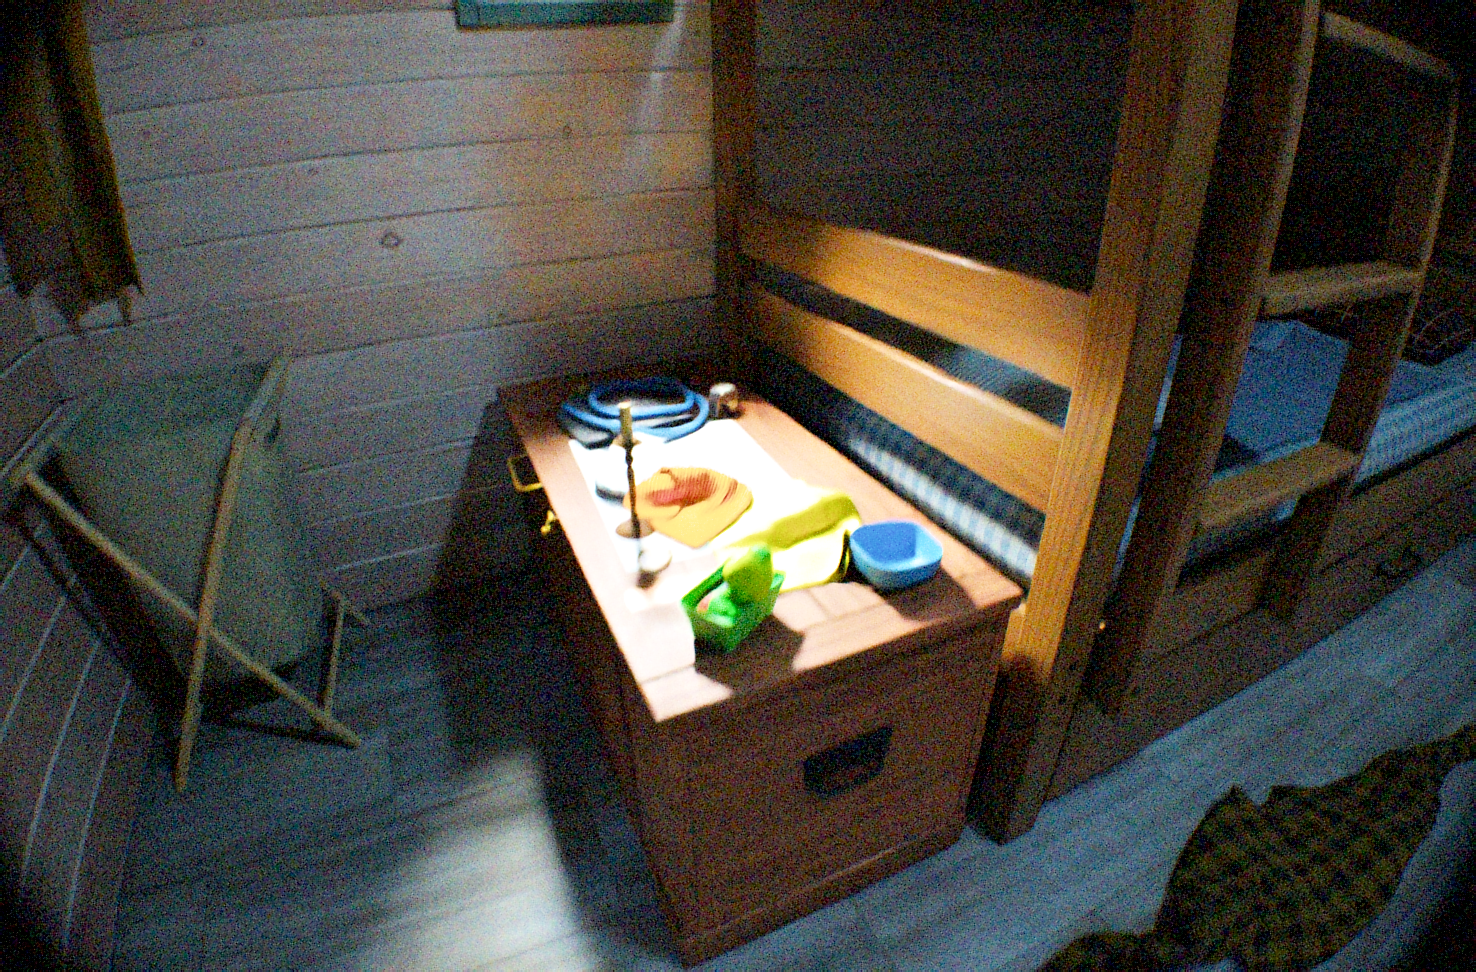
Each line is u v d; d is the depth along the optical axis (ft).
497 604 5.478
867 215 5.786
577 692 4.659
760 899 3.110
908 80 5.430
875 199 5.755
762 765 2.696
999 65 5.695
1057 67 5.930
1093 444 2.601
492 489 5.437
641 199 4.992
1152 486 2.731
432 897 3.401
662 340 5.504
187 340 4.163
